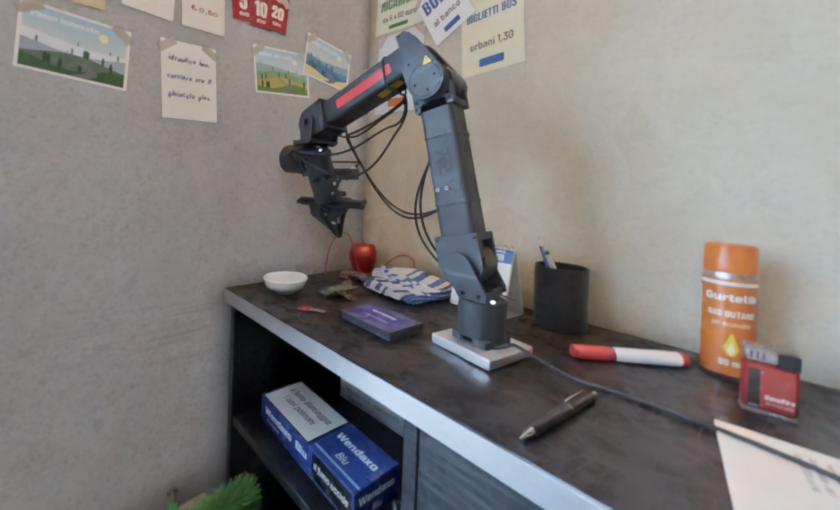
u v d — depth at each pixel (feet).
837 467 0.926
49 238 1.798
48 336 1.806
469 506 1.078
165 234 2.159
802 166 1.404
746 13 1.525
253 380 2.473
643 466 0.907
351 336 1.652
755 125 1.498
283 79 2.672
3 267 1.689
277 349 2.595
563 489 0.844
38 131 1.759
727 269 1.364
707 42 1.612
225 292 2.362
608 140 1.884
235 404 2.389
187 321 2.259
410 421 1.188
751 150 1.505
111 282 1.980
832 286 1.344
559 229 2.050
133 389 2.067
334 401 2.588
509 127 2.282
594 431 1.037
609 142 1.880
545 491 0.873
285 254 2.729
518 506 0.971
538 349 1.583
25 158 1.730
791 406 1.107
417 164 2.828
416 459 1.233
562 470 0.884
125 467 2.051
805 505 0.805
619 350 1.480
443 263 1.578
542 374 1.360
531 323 1.906
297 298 2.197
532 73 2.183
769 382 1.137
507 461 0.945
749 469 0.908
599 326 1.894
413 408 1.180
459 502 1.103
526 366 1.420
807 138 1.396
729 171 1.552
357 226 3.229
